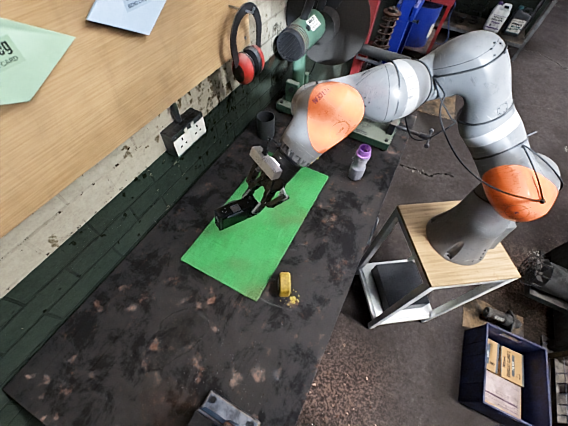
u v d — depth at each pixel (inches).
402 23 95.81
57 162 21.19
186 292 34.01
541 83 133.47
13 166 18.71
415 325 67.54
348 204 42.82
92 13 18.32
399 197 89.56
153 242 37.50
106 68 21.57
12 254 23.61
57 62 17.70
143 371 29.19
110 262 34.57
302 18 40.00
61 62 18.71
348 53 47.57
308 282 35.55
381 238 56.13
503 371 59.72
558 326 65.08
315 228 40.10
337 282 35.75
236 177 44.64
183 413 27.41
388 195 89.78
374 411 57.49
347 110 22.90
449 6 111.14
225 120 44.64
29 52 16.24
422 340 65.71
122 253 35.85
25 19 16.20
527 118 117.12
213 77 37.58
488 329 61.68
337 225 40.58
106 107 22.89
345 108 22.75
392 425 56.35
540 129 113.39
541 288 62.81
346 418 56.59
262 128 47.76
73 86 19.99
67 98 19.96
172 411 27.45
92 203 28.65
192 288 34.33
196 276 35.20
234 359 30.26
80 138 22.01
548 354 61.54
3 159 18.05
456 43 26.09
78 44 19.17
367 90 25.76
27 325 27.74
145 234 38.44
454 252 42.21
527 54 149.34
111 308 32.52
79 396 27.72
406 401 58.76
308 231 39.76
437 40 152.86
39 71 17.05
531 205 29.78
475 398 54.54
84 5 18.54
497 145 29.45
